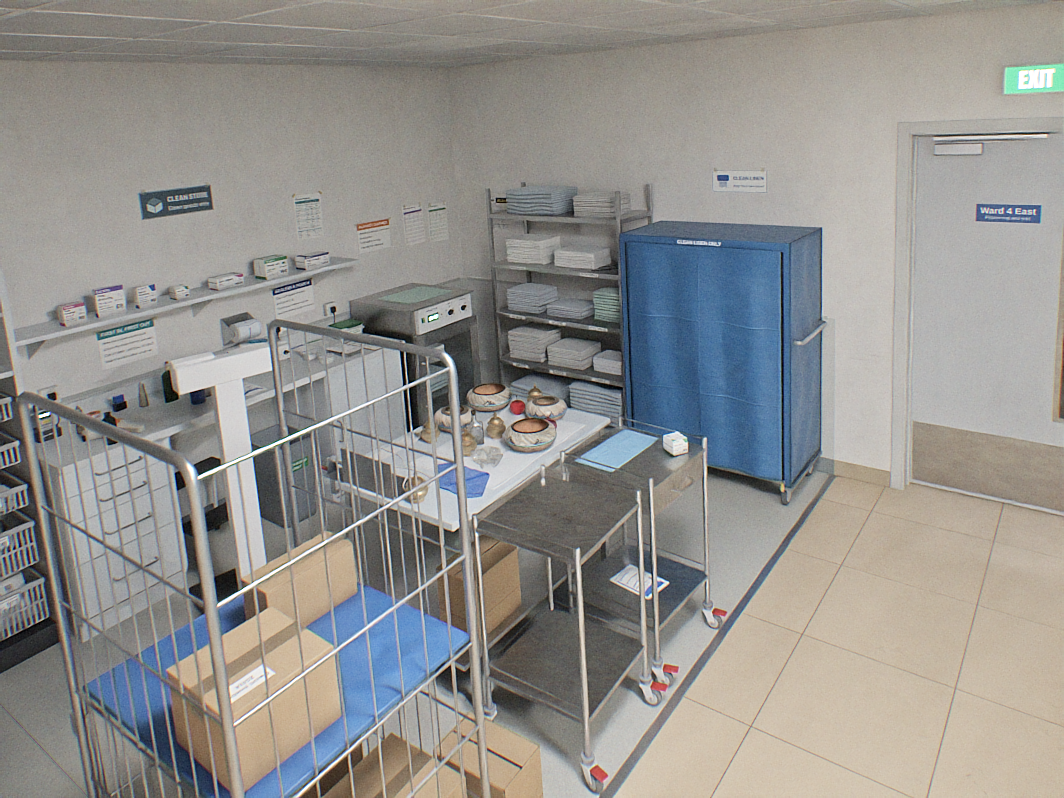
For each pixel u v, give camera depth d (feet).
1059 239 12.891
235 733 4.922
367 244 17.987
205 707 5.070
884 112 13.840
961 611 11.273
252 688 5.465
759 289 13.661
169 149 14.095
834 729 9.309
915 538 13.172
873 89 13.884
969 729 9.196
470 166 19.927
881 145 13.964
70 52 11.193
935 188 13.874
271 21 9.149
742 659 10.562
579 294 18.554
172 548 12.568
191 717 5.562
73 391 12.988
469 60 17.683
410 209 19.047
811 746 9.085
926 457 14.755
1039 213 12.987
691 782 8.696
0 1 6.835
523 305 18.075
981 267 13.651
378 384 15.996
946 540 13.062
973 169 13.466
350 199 17.530
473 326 17.900
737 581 12.278
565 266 17.161
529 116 18.535
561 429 11.653
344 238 17.450
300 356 15.629
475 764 8.048
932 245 14.063
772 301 13.588
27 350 12.379
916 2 10.967
